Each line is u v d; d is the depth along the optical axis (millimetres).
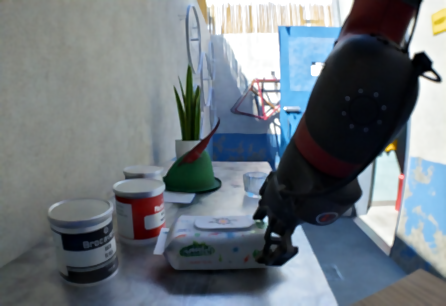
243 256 379
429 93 1217
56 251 337
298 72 2387
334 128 191
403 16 216
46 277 344
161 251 392
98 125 723
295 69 2390
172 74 1518
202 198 765
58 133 547
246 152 3585
